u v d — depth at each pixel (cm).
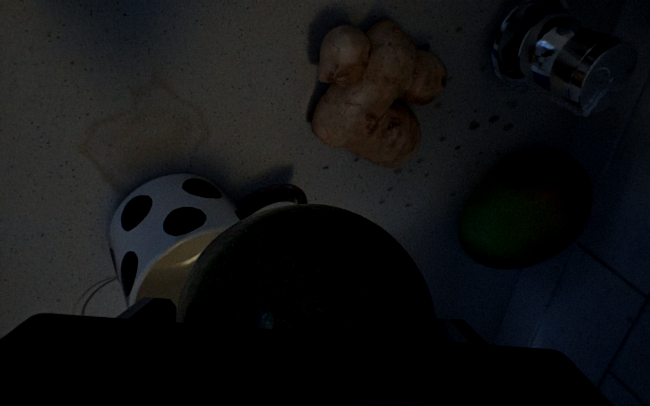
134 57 34.1
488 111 51.2
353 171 47.5
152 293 40.7
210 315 15.1
